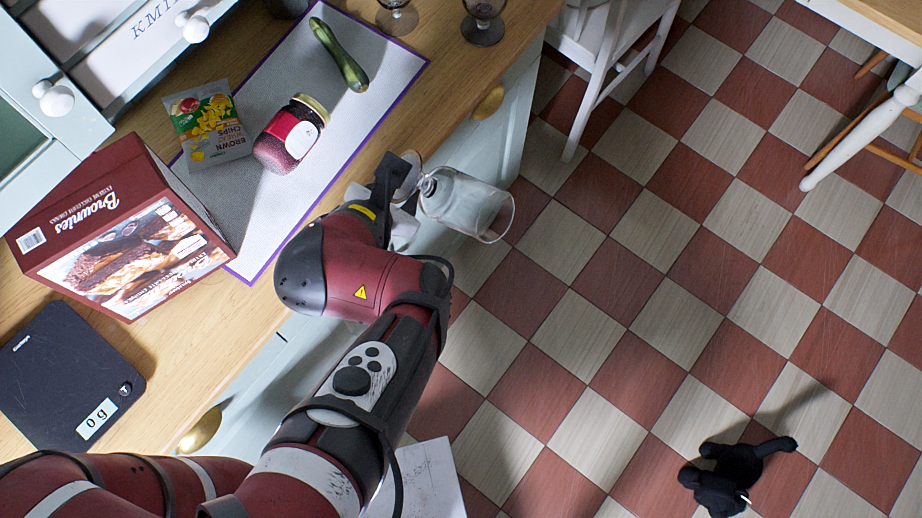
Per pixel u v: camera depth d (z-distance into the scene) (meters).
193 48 1.281
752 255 2.082
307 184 1.190
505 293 2.040
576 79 2.290
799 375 1.959
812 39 2.346
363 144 1.216
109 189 0.878
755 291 2.043
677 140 2.214
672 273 2.062
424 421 1.914
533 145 2.207
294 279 0.752
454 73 1.270
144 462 0.632
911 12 1.476
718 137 2.218
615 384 1.950
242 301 1.122
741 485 1.748
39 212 0.869
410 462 1.159
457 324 2.008
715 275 2.060
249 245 1.152
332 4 1.322
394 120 1.236
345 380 0.575
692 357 1.976
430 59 1.280
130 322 1.103
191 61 1.278
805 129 2.228
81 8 0.704
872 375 1.960
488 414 1.921
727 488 1.663
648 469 1.872
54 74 0.705
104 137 0.815
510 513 1.834
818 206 2.137
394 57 1.278
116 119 1.229
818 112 2.250
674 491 1.853
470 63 1.277
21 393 1.054
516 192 2.151
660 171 2.176
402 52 1.282
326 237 0.783
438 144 1.233
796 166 2.183
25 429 1.036
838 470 1.873
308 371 1.502
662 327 2.006
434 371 1.961
